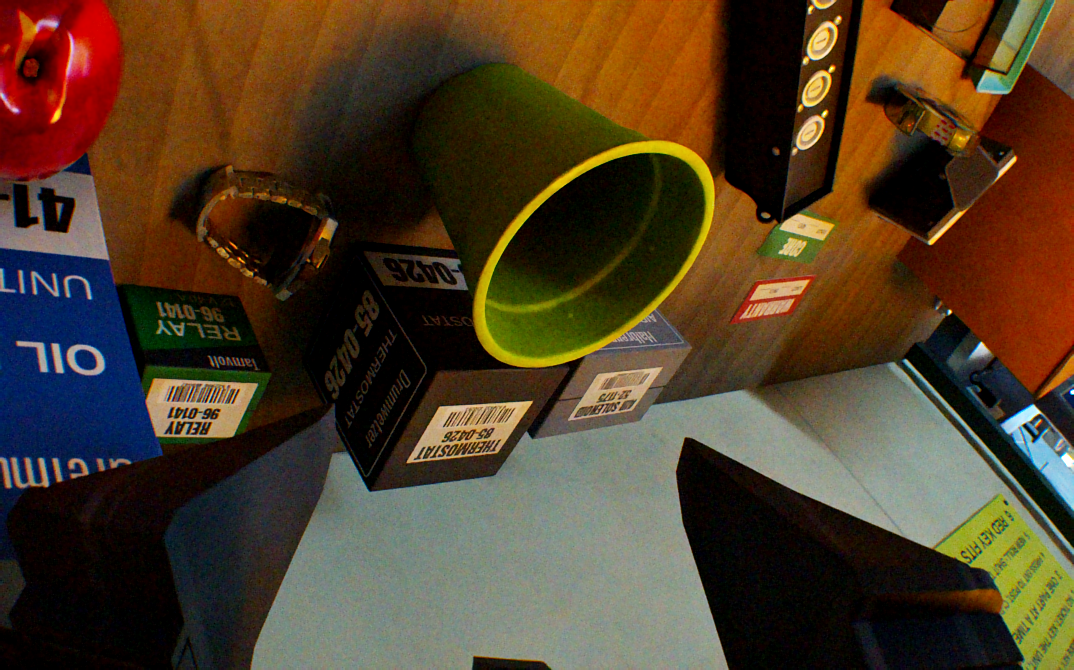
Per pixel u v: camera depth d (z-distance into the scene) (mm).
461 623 469
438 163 346
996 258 740
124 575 99
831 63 424
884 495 819
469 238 316
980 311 759
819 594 115
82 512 95
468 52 359
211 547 113
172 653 98
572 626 505
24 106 195
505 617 488
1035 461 9732
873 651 100
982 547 824
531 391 408
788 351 838
